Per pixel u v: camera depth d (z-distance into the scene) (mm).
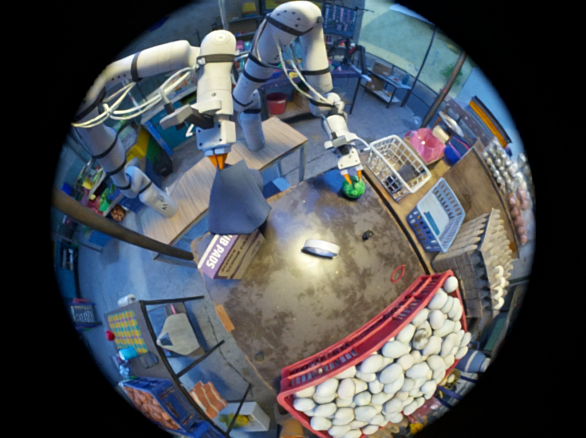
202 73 172
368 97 2322
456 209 494
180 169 1721
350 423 177
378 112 2134
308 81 330
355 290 454
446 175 483
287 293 455
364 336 357
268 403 873
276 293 455
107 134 150
